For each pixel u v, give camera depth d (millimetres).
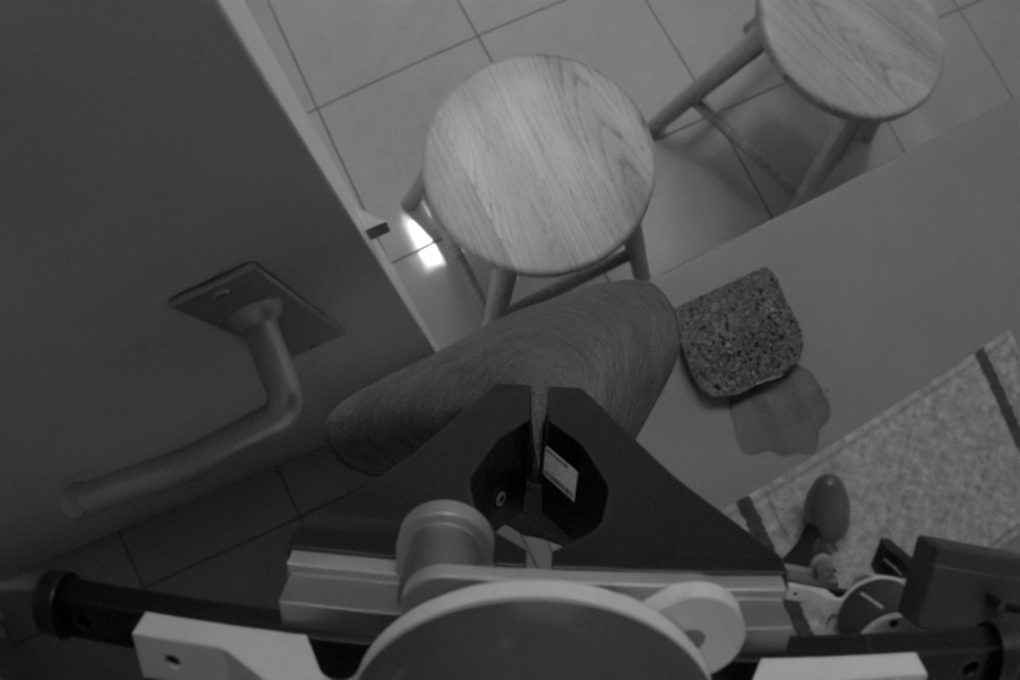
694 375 676
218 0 155
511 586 109
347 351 611
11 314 255
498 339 258
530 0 1523
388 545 142
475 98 1023
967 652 125
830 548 667
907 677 119
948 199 716
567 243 997
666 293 703
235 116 204
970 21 1528
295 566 136
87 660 1348
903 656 124
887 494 674
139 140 192
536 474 203
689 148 1481
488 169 1011
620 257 1256
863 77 1031
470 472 168
